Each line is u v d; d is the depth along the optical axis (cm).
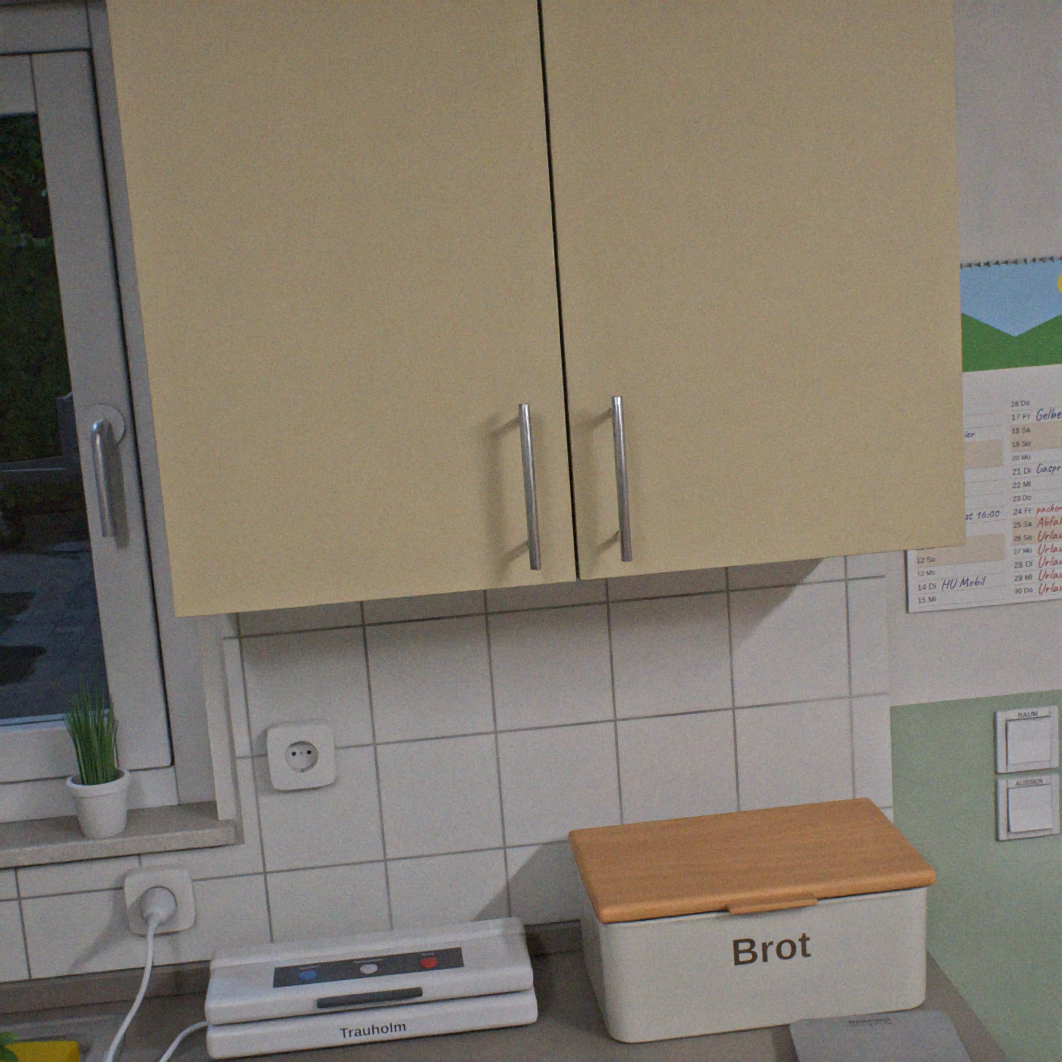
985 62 214.9
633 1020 202.5
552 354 184.1
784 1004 204.3
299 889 225.2
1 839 222.2
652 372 185.5
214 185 177.5
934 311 187.2
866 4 180.5
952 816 233.1
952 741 231.1
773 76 180.9
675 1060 199.2
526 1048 204.4
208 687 220.0
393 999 204.6
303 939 226.5
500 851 226.9
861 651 226.6
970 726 230.9
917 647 228.2
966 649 229.0
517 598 220.8
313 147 177.7
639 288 183.7
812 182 183.4
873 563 224.6
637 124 180.5
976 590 226.9
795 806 225.3
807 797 229.7
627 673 224.1
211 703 220.4
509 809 226.0
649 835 219.2
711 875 205.6
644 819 228.0
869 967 204.6
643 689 224.7
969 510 224.8
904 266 186.0
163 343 179.9
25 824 226.9
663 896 200.7
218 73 175.5
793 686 226.6
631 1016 202.4
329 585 186.3
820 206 183.9
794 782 229.1
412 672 221.3
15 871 221.1
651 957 201.0
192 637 225.7
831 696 227.4
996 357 221.3
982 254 219.4
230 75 175.7
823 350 186.8
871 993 205.3
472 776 224.6
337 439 183.5
